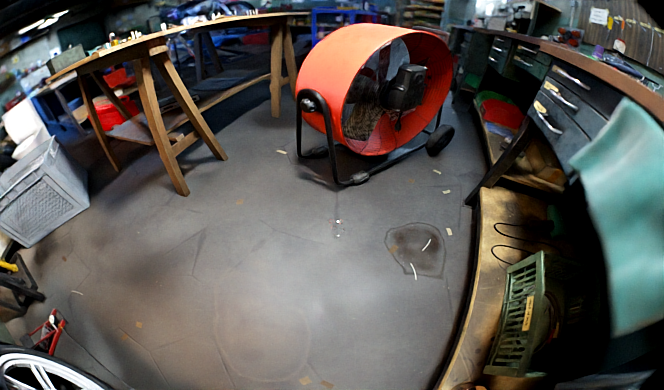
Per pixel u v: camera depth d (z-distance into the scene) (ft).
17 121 2.721
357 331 2.011
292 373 1.668
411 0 14.875
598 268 1.240
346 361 1.771
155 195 3.247
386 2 8.836
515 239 2.157
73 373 0.849
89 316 1.777
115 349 1.549
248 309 2.163
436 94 3.224
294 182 3.436
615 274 0.331
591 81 0.708
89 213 2.949
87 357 1.319
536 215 2.384
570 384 0.252
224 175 3.542
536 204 2.514
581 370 0.708
